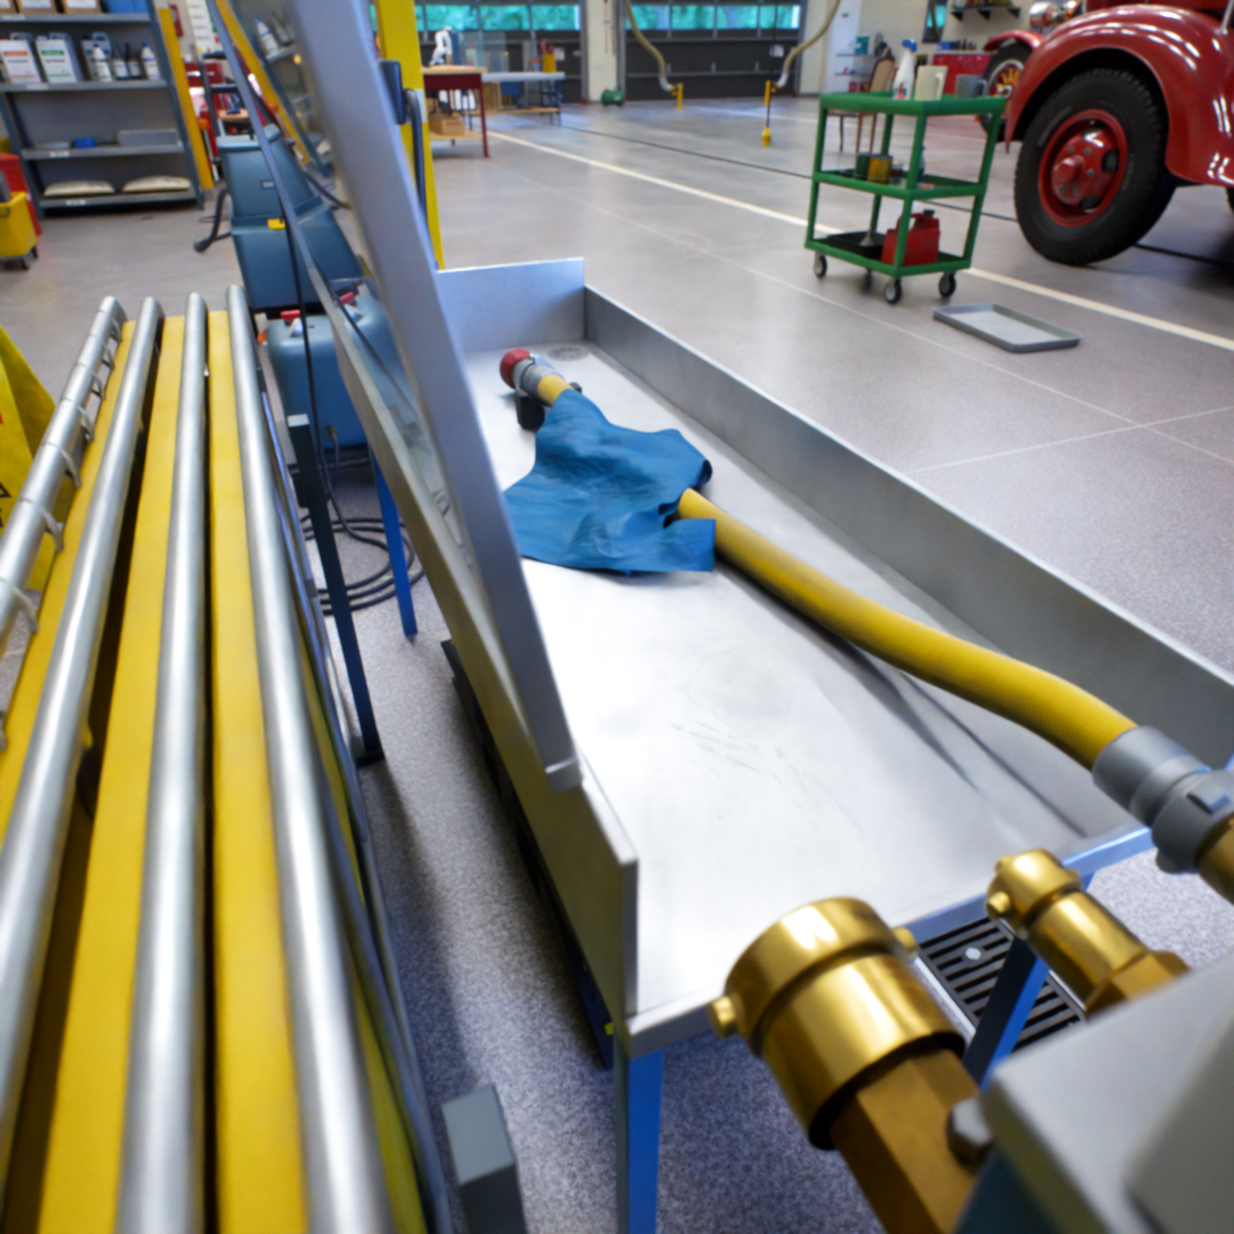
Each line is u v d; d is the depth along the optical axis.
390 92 1.802
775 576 0.864
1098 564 2.028
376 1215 0.258
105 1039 0.341
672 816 0.639
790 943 0.408
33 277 4.768
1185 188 7.091
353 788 1.227
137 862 0.415
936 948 1.175
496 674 0.512
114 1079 0.328
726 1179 0.938
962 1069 0.374
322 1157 0.269
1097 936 0.434
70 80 6.087
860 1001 0.383
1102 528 2.177
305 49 0.244
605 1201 0.921
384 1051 0.724
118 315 1.247
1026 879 0.466
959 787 0.660
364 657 1.751
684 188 7.433
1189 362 3.283
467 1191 0.383
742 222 5.980
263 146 1.324
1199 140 3.908
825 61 19.171
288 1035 0.340
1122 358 3.334
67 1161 0.304
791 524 1.025
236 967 0.365
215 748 0.480
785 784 0.665
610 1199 0.923
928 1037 0.388
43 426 1.954
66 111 6.448
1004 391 3.036
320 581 2.004
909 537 0.900
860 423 2.796
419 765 1.485
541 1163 0.954
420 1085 0.986
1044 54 4.541
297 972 0.324
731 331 3.711
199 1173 0.274
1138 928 1.197
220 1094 0.321
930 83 3.599
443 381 0.308
